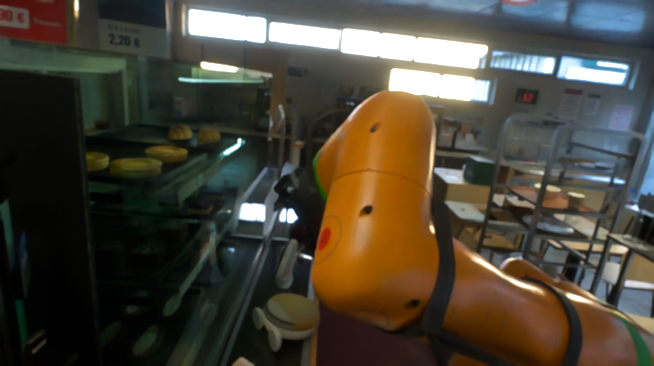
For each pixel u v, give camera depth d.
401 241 0.281
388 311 0.282
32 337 0.430
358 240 0.279
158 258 0.840
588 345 0.365
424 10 4.204
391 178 0.306
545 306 0.363
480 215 2.776
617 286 1.712
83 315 0.674
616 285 1.718
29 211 0.618
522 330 0.340
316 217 0.465
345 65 4.926
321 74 4.952
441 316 0.287
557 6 3.407
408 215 0.294
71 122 0.579
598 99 5.114
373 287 0.269
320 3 4.479
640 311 3.135
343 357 2.208
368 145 0.328
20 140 0.585
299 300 1.119
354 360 2.195
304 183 0.461
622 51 4.946
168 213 1.129
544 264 1.897
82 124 0.589
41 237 0.631
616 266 2.876
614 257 4.267
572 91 5.077
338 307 0.281
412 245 0.284
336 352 2.243
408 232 0.287
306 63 4.909
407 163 0.318
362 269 0.269
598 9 3.349
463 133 4.876
